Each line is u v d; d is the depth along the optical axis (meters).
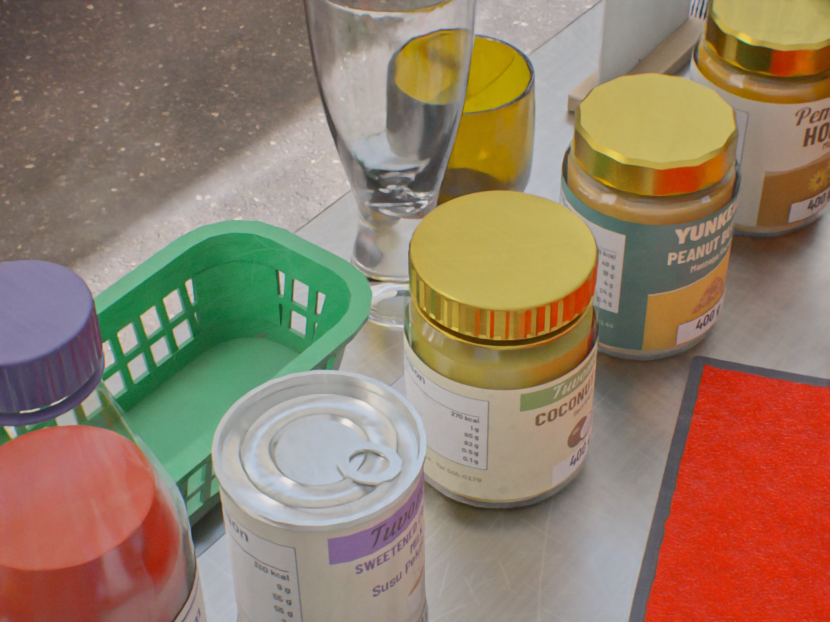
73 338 0.393
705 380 0.714
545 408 0.620
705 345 0.734
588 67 0.972
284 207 2.192
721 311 0.752
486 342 0.598
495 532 0.651
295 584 0.548
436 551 0.644
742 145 0.754
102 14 2.575
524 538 0.649
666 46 0.967
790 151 0.752
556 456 0.644
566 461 0.650
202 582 0.633
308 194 2.214
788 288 0.764
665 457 0.682
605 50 0.905
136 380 0.750
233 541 0.558
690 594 0.624
